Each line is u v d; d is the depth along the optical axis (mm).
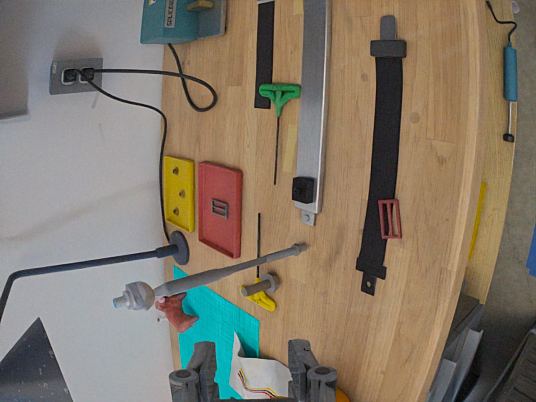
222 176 721
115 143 824
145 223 926
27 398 360
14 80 615
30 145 683
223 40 663
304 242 599
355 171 509
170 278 963
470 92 369
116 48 758
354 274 537
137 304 405
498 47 848
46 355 378
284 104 582
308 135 542
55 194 751
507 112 880
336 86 505
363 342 541
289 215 614
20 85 629
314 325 611
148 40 687
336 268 560
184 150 813
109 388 942
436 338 449
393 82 439
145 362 1012
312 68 514
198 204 775
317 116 524
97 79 708
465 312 838
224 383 859
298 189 546
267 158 629
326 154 540
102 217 844
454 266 421
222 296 795
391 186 469
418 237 453
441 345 470
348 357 566
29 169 695
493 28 840
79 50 700
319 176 542
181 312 873
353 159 508
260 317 712
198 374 201
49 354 380
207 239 794
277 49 571
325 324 593
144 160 885
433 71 398
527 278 1089
